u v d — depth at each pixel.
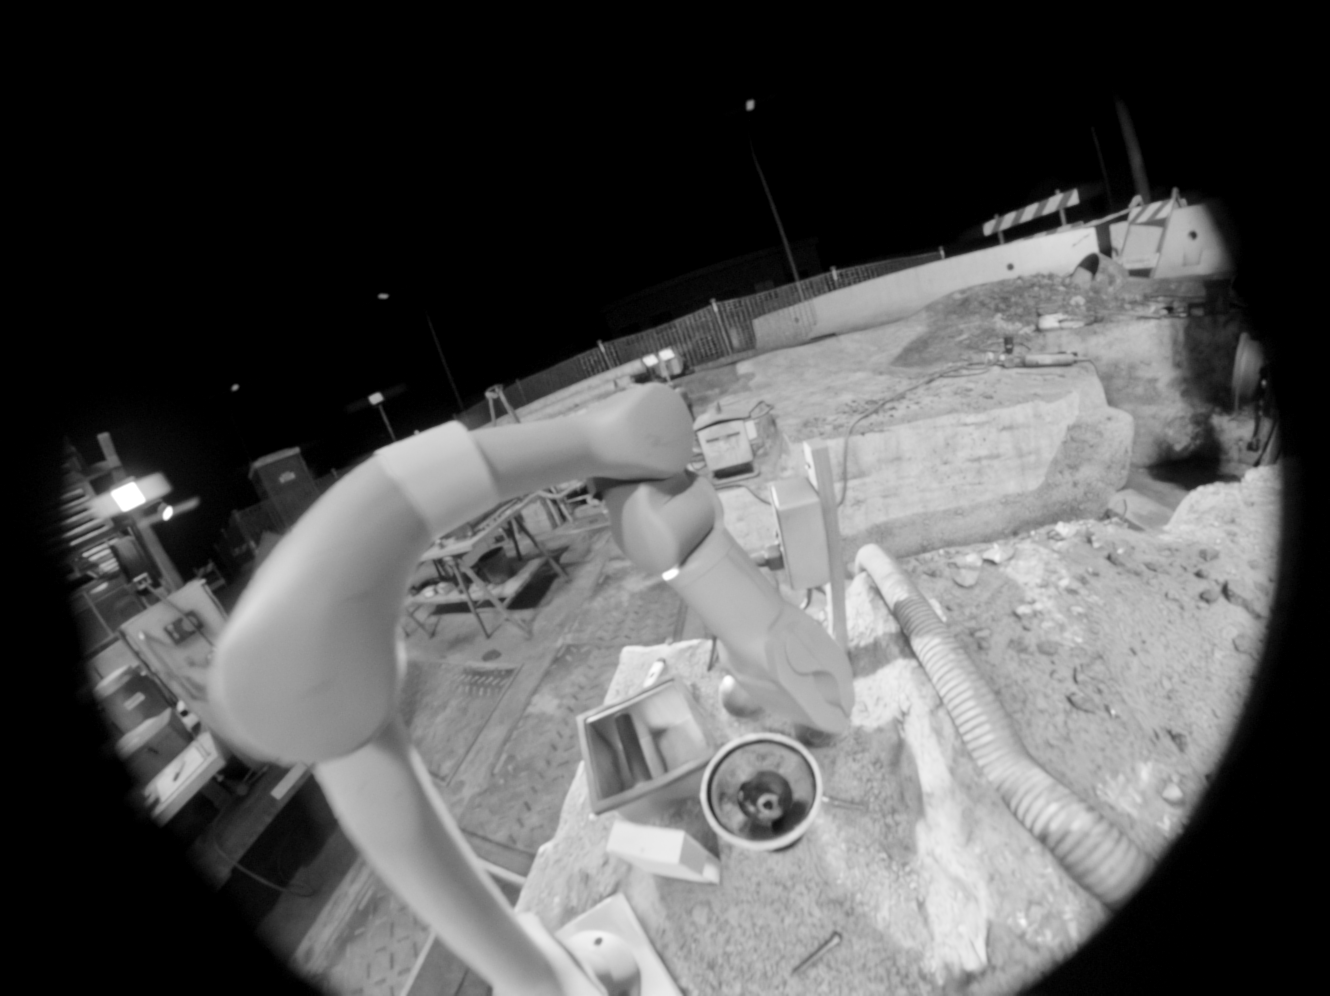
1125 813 0.081
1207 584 0.158
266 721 0.056
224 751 0.643
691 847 0.218
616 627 2.090
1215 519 0.188
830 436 1.133
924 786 0.222
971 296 2.575
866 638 0.443
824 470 0.337
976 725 0.200
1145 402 1.174
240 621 0.058
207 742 0.555
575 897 0.251
